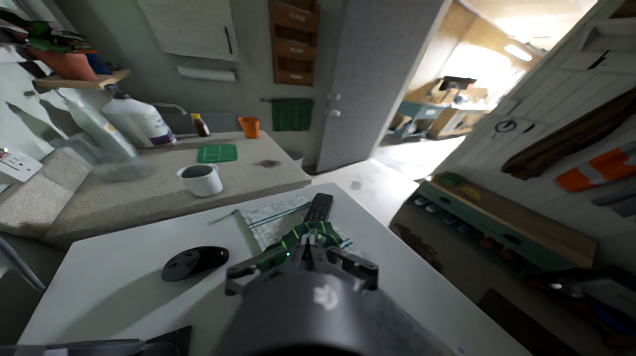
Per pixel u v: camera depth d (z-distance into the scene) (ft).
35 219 1.043
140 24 2.678
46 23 1.395
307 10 3.444
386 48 4.276
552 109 3.413
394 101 6.105
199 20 2.670
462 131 15.122
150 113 1.873
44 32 1.426
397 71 5.081
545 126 3.520
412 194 5.464
